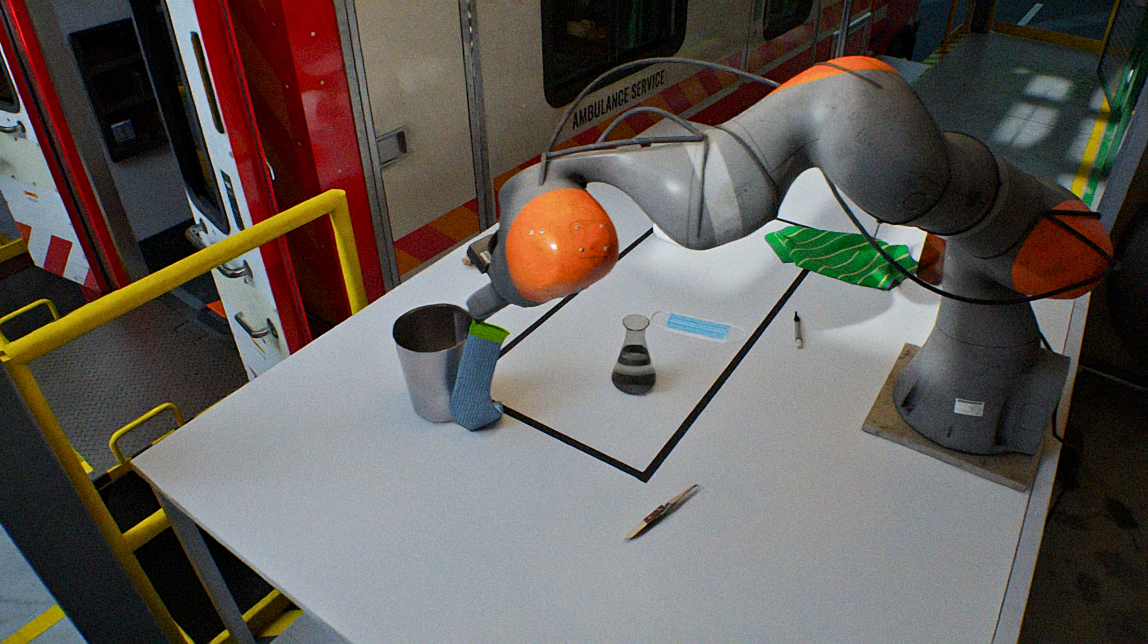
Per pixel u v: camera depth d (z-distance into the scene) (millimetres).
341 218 1633
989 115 4890
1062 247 989
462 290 1677
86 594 1270
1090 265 1006
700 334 1539
